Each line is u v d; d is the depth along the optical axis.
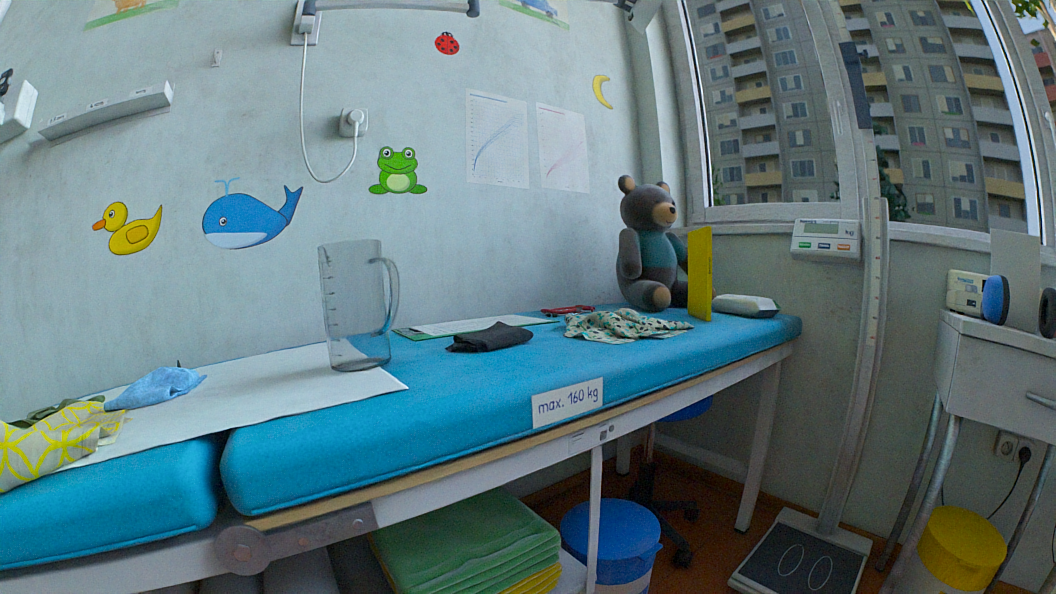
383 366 0.473
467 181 0.926
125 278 0.485
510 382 0.376
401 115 0.775
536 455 0.419
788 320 0.838
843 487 0.799
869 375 0.710
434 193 0.884
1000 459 0.454
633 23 0.700
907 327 0.681
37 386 0.355
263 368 0.510
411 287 0.909
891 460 0.762
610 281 1.314
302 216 0.711
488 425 0.349
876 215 0.603
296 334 0.765
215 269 0.619
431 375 0.414
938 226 0.604
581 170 1.136
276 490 0.244
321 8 0.516
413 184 0.845
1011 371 0.255
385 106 0.745
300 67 0.590
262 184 0.635
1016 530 0.347
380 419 0.297
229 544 0.228
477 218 0.971
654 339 0.572
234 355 0.685
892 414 0.752
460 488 0.369
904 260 0.648
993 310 0.283
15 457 0.108
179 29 0.355
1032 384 0.220
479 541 0.525
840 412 0.895
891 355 0.735
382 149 0.775
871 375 0.706
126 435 0.240
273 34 0.513
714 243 1.147
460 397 0.340
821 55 0.682
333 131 0.693
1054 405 0.172
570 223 1.157
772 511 1.105
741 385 1.179
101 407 0.311
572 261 1.194
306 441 0.260
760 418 0.935
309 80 0.615
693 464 1.404
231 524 0.231
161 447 0.225
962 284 0.462
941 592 0.393
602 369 0.433
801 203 0.956
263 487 0.237
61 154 0.276
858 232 0.669
